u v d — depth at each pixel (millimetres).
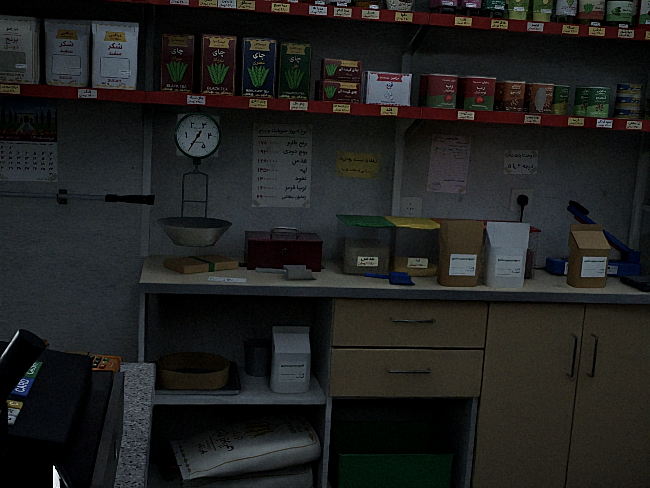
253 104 2825
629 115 3055
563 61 3250
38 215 3051
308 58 2961
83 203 3068
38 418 1093
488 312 2941
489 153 3285
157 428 3268
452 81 2951
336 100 2886
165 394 2875
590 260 3008
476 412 3015
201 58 2802
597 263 3016
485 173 3297
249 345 3181
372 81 2896
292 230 3219
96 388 1318
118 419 1283
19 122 2987
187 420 3281
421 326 2909
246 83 2835
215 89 2825
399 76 2905
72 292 3115
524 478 3066
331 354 2878
